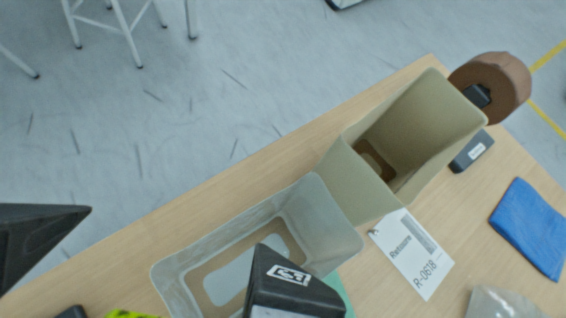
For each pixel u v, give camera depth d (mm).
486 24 2181
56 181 1118
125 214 1125
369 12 1938
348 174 284
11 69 1256
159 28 1513
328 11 1853
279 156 425
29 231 95
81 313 290
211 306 331
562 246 461
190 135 1313
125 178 1178
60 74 1295
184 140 1297
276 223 385
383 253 400
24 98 1218
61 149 1169
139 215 1134
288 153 430
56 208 111
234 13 1670
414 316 375
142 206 1150
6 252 88
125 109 1295
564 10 2528
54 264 1012
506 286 421
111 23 1461
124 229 343
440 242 426
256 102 1460
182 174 1235
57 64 1311
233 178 397
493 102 407
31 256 99
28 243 97
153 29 1502
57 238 110
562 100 2011
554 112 1940
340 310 80
